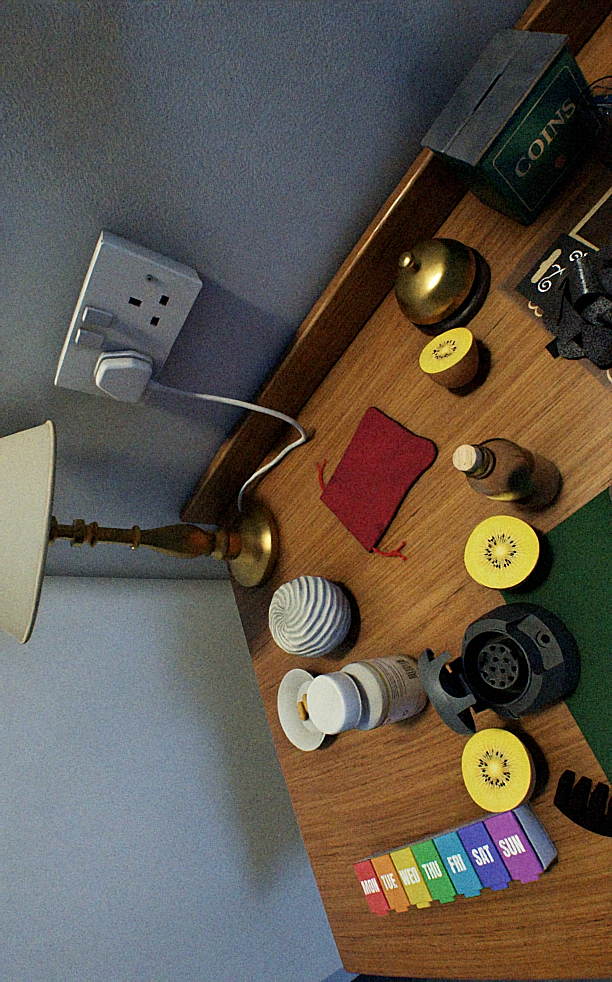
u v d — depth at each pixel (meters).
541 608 0.287
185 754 0.613
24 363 0.395
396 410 0.424
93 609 0.679
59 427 0.466
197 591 0.821
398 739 0.366
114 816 0.508
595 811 0.229
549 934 0.242
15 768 0.480
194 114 0.290
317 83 0.297
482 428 0.348
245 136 0.313
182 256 0.372
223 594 0.852
